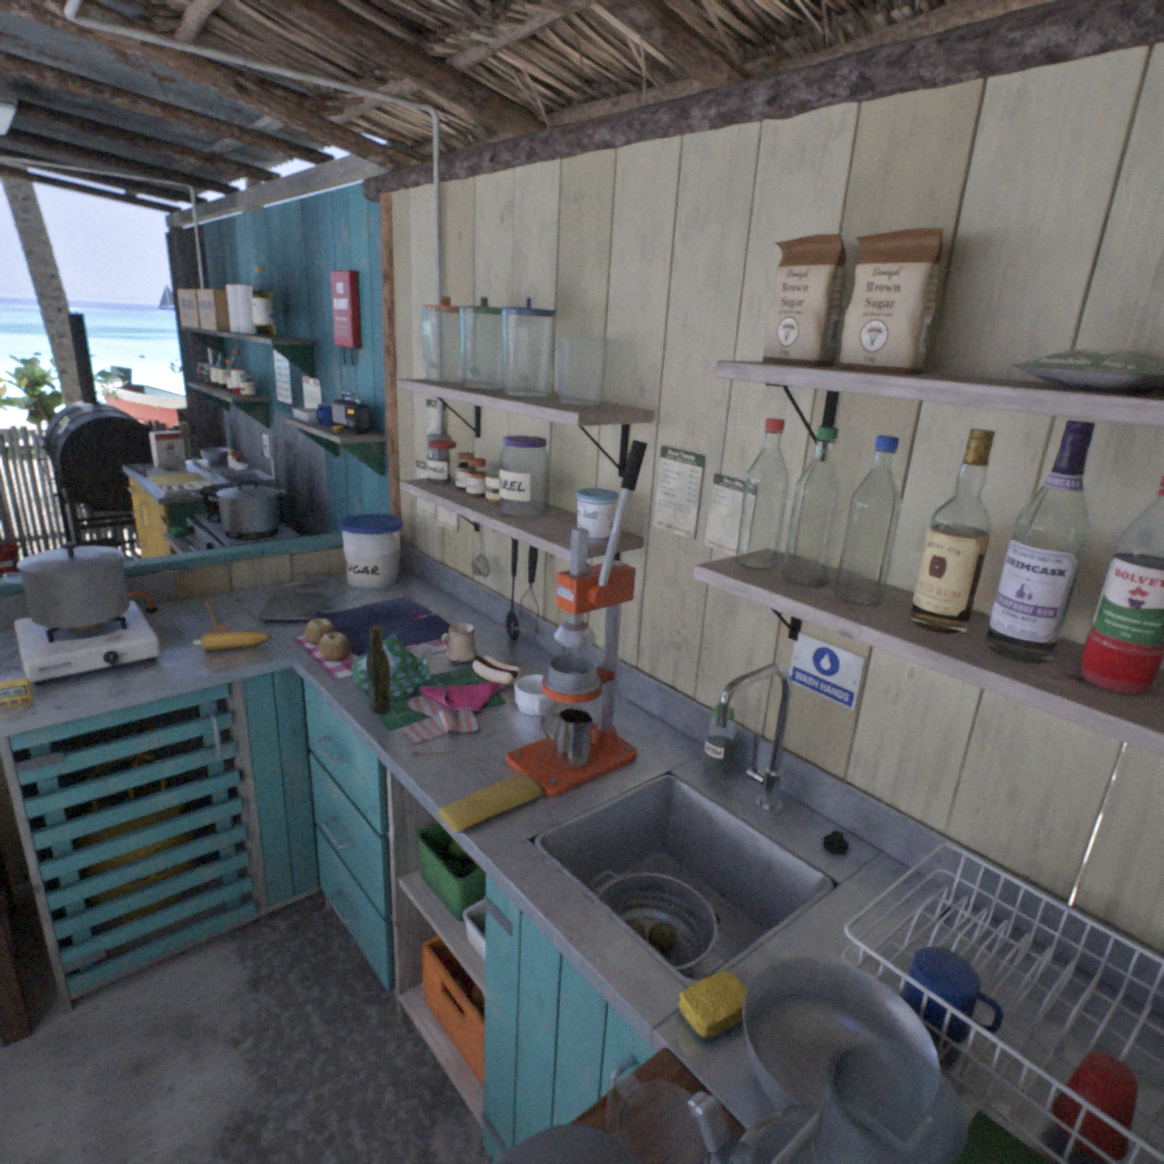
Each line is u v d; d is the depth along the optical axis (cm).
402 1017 195.2
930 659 102.0
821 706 144.2
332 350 313.7
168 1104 173.1
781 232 133.3
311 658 200.1
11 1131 165.7
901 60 110.3
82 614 184.2
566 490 195.6
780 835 139.5
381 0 171.8
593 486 186.7
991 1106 89.3
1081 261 99.3
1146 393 90.3
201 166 381.3
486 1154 163.9
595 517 166.3
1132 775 105.1
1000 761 119.3
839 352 128.5
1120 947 108.1
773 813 145.0
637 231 160.3
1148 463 97.5
